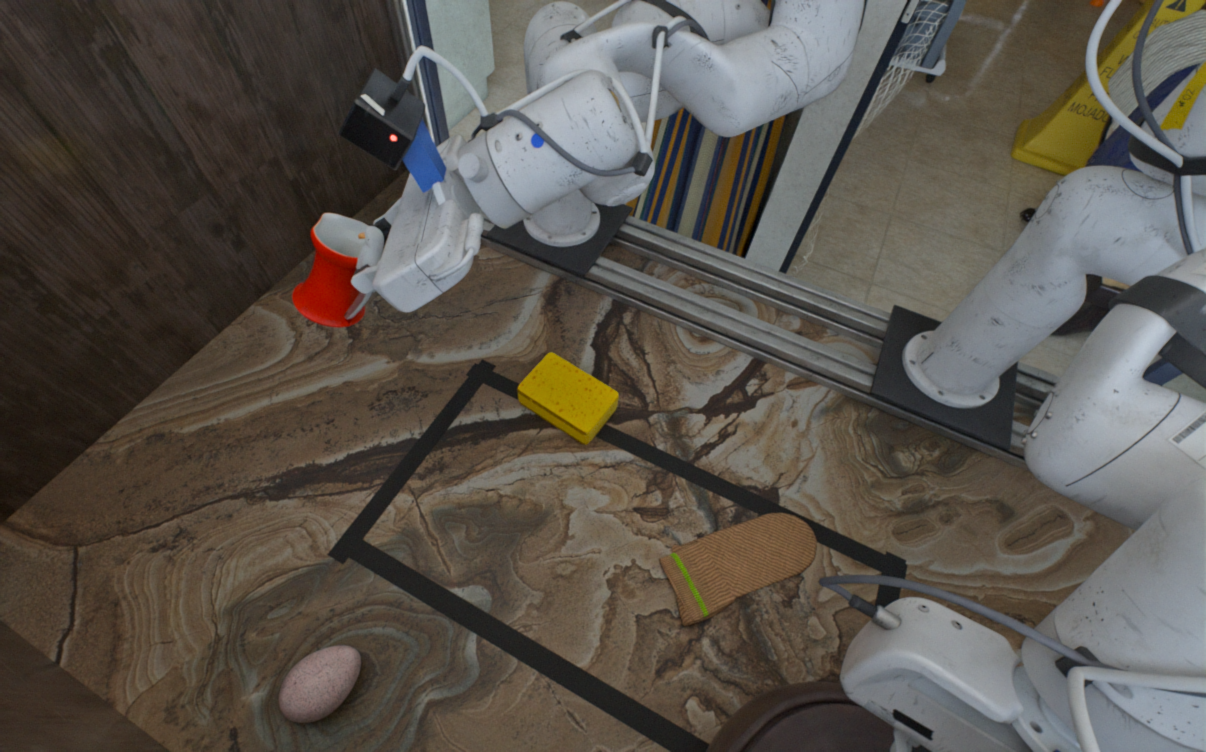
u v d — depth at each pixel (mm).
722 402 787
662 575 652
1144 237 511
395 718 563
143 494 680
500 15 3028
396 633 606
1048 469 308
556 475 716
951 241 2165
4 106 507
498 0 3124
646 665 599
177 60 620
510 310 864
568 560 657
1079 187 530
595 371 807
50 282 597
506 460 724
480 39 2350
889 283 2025
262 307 848
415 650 598
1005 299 623
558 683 586
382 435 737
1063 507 720
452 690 578
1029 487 733
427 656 595
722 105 538
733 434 759
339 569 641
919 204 2281
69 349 642
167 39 602
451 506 687
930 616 334
